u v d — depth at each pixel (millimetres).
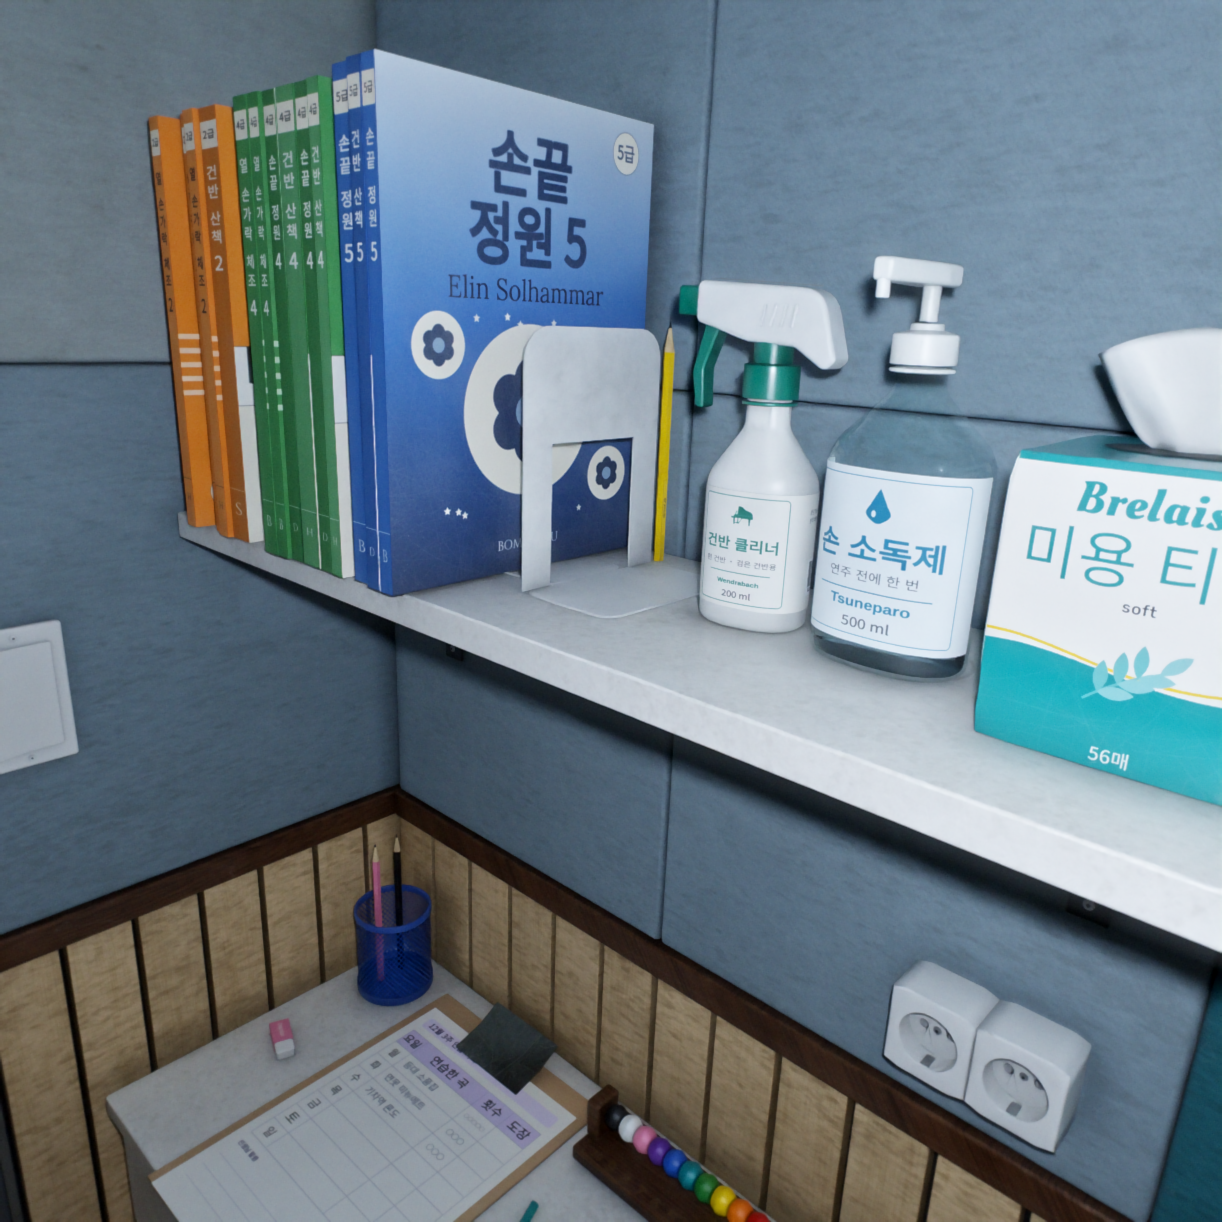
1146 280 476
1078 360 505
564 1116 871
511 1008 998
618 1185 788
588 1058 920
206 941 949
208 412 715
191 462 737
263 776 949
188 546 840
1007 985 603
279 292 610
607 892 855
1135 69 462
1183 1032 534
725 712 430
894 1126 683
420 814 1039
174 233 690
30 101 682
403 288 534
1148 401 393
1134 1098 561
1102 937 555
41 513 748
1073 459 366
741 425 660
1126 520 358
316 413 608
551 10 706
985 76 509
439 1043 953
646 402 646
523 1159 825
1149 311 478
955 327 546
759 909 735
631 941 837
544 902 914
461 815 995
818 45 570
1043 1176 608
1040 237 506
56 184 706
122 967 883
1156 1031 544
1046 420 522
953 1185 658
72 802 816
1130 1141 567
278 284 609
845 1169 740
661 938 830
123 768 842
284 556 668
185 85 755
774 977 738
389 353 537
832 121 573
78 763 813
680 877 788
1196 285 462
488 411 599
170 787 879
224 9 763
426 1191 791
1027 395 526
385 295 527
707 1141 824
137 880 876
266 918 990
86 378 750
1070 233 496
